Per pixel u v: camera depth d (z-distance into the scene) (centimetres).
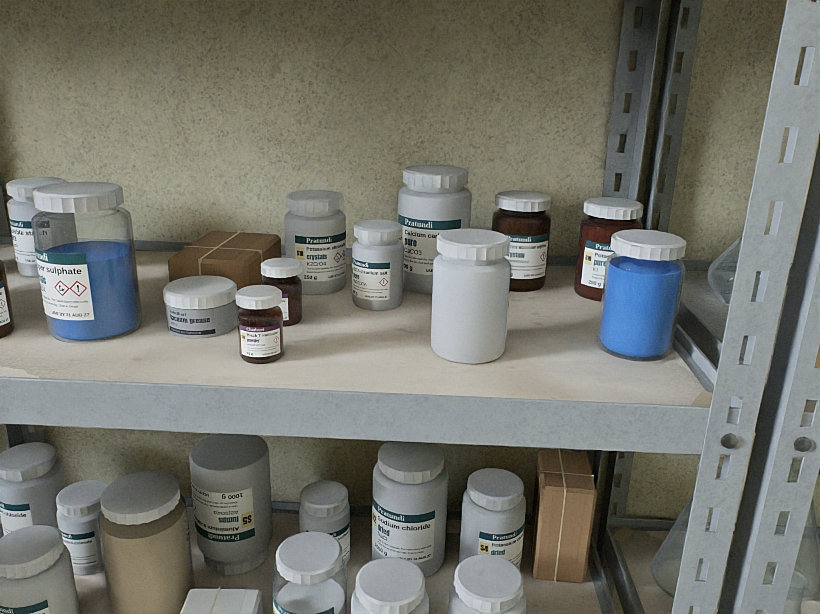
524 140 91.8
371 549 102.1
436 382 59.9
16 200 82.0
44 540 81.3
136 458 110.7
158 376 59.7
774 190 48.3
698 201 93.4
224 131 93.1
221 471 89.9
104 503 82.8
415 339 68.9
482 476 95.9
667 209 92.7
